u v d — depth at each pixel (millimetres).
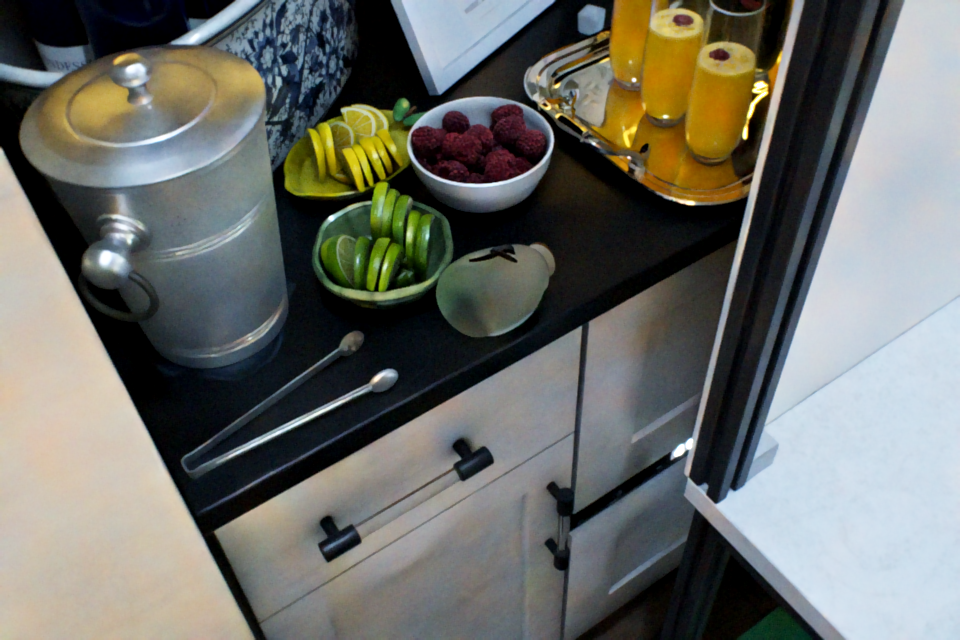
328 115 997
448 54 1017
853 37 523
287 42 864
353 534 799
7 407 484
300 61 897
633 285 828
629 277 819
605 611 1437
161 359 773
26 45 848
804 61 560
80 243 873
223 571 813
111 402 523
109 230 615
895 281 920
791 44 563
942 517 881
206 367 760
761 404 802
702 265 930
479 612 1167
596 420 1008
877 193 767
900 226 840
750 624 1550
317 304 809
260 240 697
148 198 604
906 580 840
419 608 1058
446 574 1044
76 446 528
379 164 871
